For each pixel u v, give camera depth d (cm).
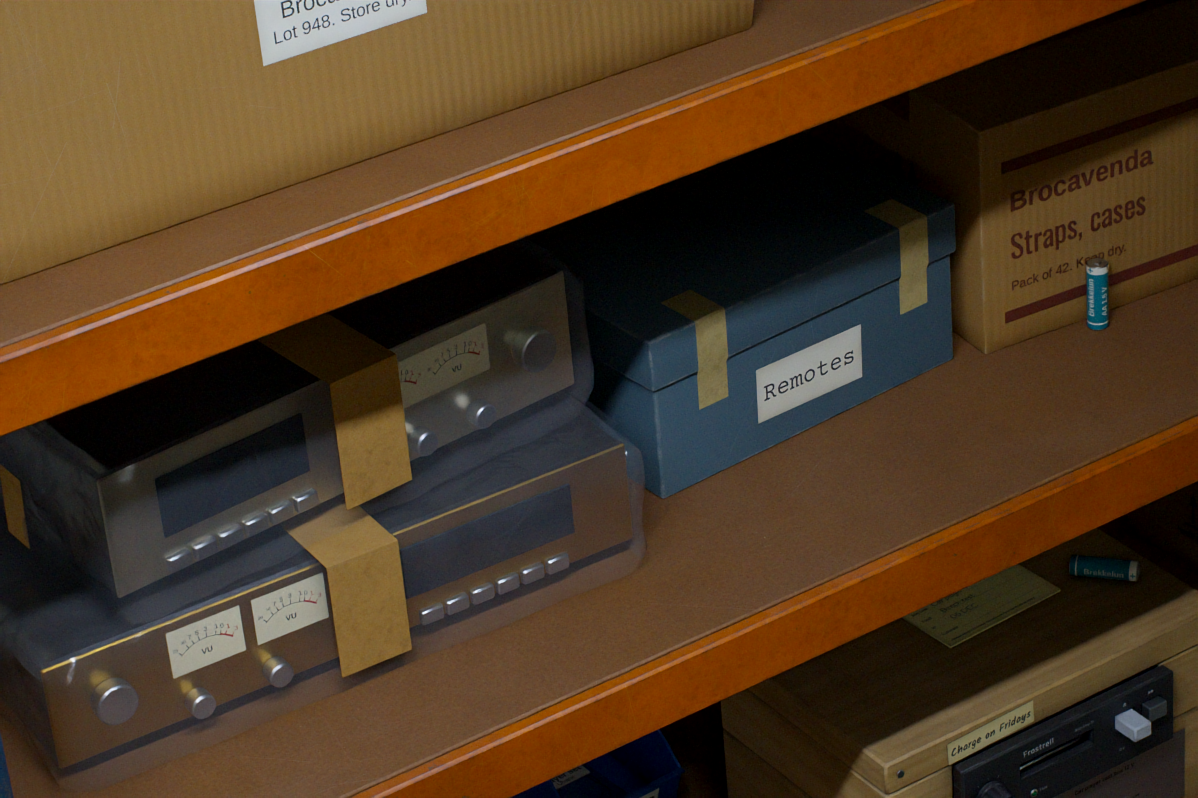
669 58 204.5
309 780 208.7
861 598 223.0
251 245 189.0
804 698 248.6
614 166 198.2
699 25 204.7
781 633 220.3
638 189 199.8
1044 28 212.4
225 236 190.1
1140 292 248.6
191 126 189.4
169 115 188.4
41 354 182.1
